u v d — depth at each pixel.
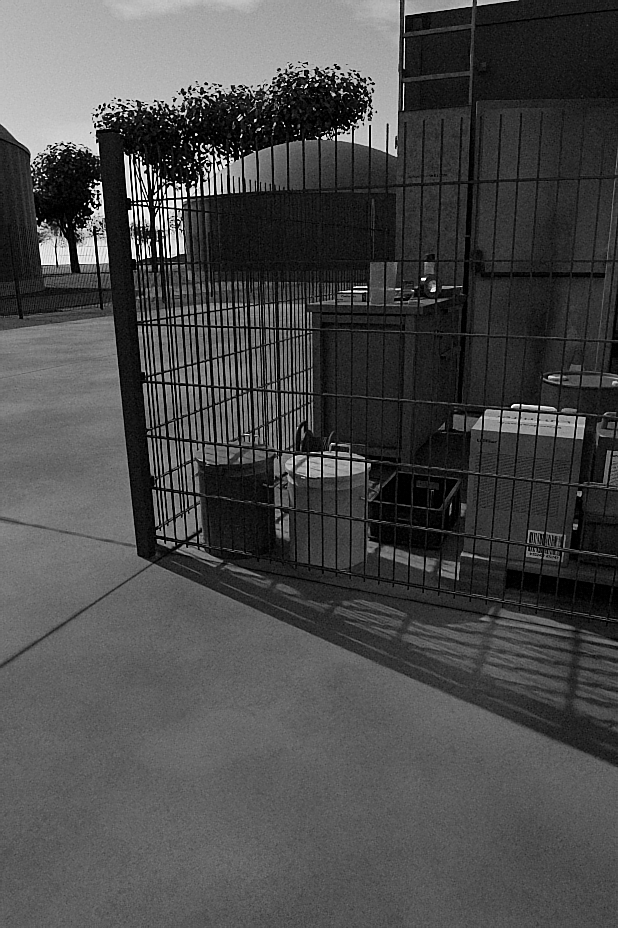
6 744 1.499
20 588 2.235
